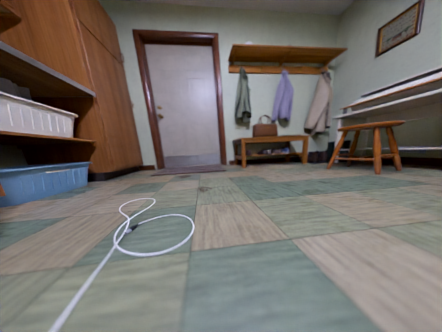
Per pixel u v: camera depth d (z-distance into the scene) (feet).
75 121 3.141
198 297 0.589
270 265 0.732
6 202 1.863
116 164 3.624
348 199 1.558
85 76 2.990
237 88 4.895
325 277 0.650
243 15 4.755
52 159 3.244
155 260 0.804
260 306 0.544
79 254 0.885
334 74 5.537
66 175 2.564
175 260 0.797
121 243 0.975
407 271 0.660
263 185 2.324
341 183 2.216
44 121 2.310
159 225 1.194
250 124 5.556
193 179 3.119
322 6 4.767
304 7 4.771
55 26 2.762
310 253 0.800
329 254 0.786
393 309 0.513
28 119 2.096
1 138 2.024
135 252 0.878
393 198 1.525
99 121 3.217
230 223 1.170
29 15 2.682
